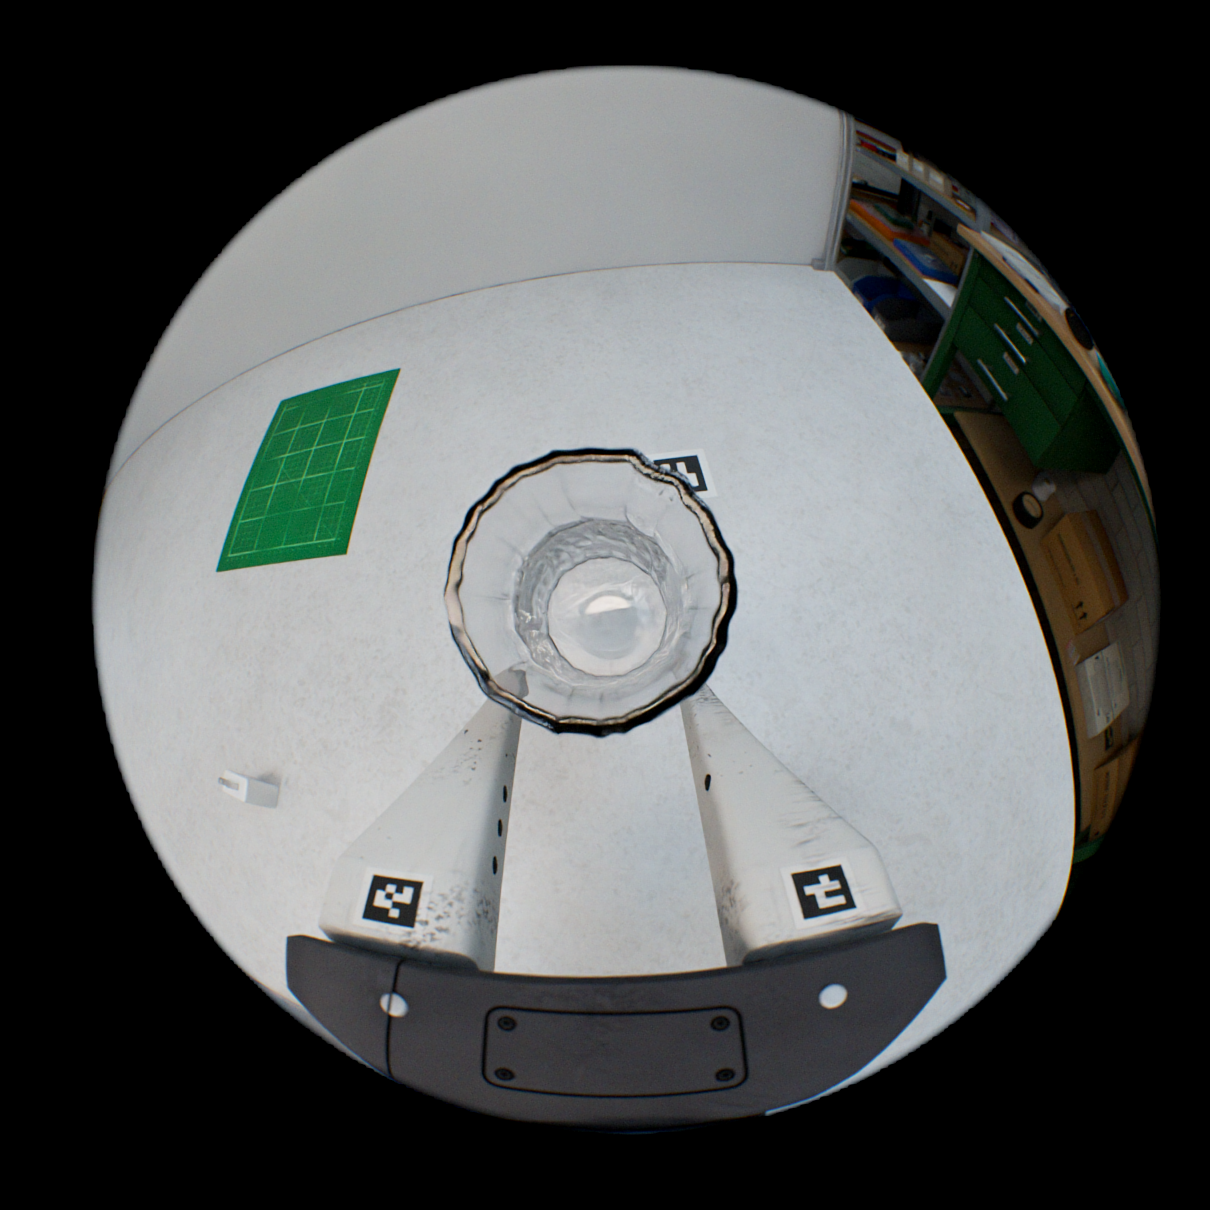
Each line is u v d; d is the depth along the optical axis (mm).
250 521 521
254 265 484
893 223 1296
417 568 483
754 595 459
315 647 451
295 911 336
